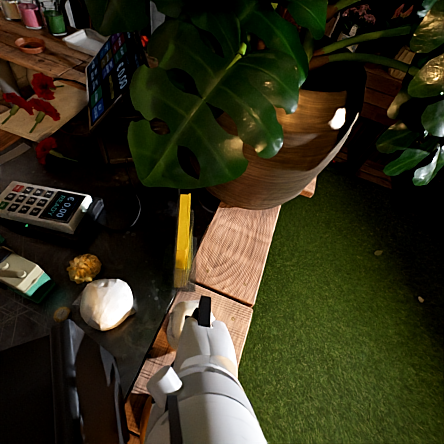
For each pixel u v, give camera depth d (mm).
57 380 183
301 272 1561
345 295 1531
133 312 432
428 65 252
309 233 1757
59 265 457
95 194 557
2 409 183
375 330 1429
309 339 1342
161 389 155
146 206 560
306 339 1346
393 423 1183
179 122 267
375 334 1423
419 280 1681
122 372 382
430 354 1407
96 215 516
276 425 1106
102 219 524
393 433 1160
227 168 278
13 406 185
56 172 574
